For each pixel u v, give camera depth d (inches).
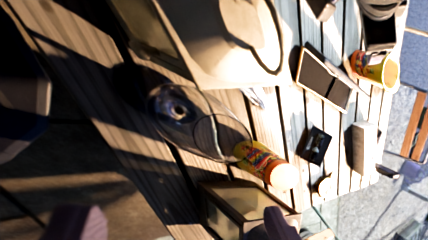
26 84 16.71
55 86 22.26
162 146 12.84
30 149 22.85
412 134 44.92
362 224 103.87
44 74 17.12
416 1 59.20
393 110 77.16
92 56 9.49
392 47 11.43
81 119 24.53
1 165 21.97
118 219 31.30
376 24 10.32
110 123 10.82
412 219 184.76
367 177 35.03
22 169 23.04
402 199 136.72
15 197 23.53
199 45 7.34
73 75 9.35
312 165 23.64
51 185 25.07
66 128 24.01
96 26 9.22
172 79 11.82
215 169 15.84
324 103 20.87
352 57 20.66
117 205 30.48
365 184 35.64
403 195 134.59
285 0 14.23
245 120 15.85
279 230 5.86
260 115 16.55
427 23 68.04
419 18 63.85
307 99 19.16
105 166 27.75
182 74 8.50
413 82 78.53
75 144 25.02
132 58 10.40
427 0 62.64
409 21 60.96
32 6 7.98
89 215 3.89
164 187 13.89
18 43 15.74
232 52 7.81
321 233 36.93
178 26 6.88
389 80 21.90
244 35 7.62
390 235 154.77
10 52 15.66
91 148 26.12
